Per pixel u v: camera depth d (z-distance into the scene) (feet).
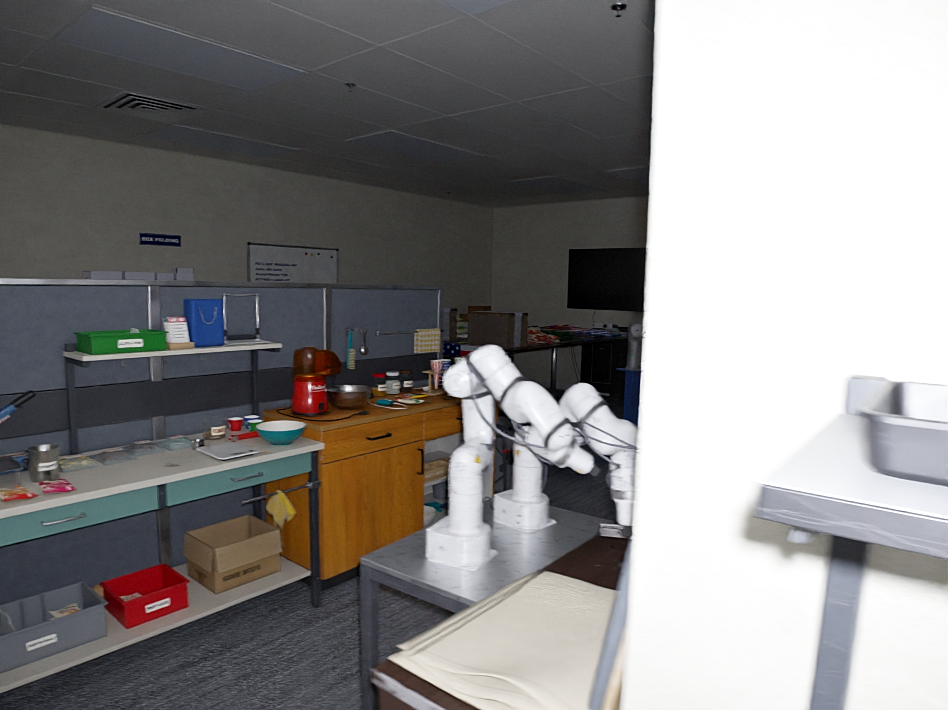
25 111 14.260
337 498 9.290
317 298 10.596
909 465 1.006
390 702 3.251
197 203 19.750
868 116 1.687
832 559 1.680
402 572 4.725
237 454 7.815
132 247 18.310
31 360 7.348
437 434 10.916
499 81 12.205
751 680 2.010
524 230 30.411
